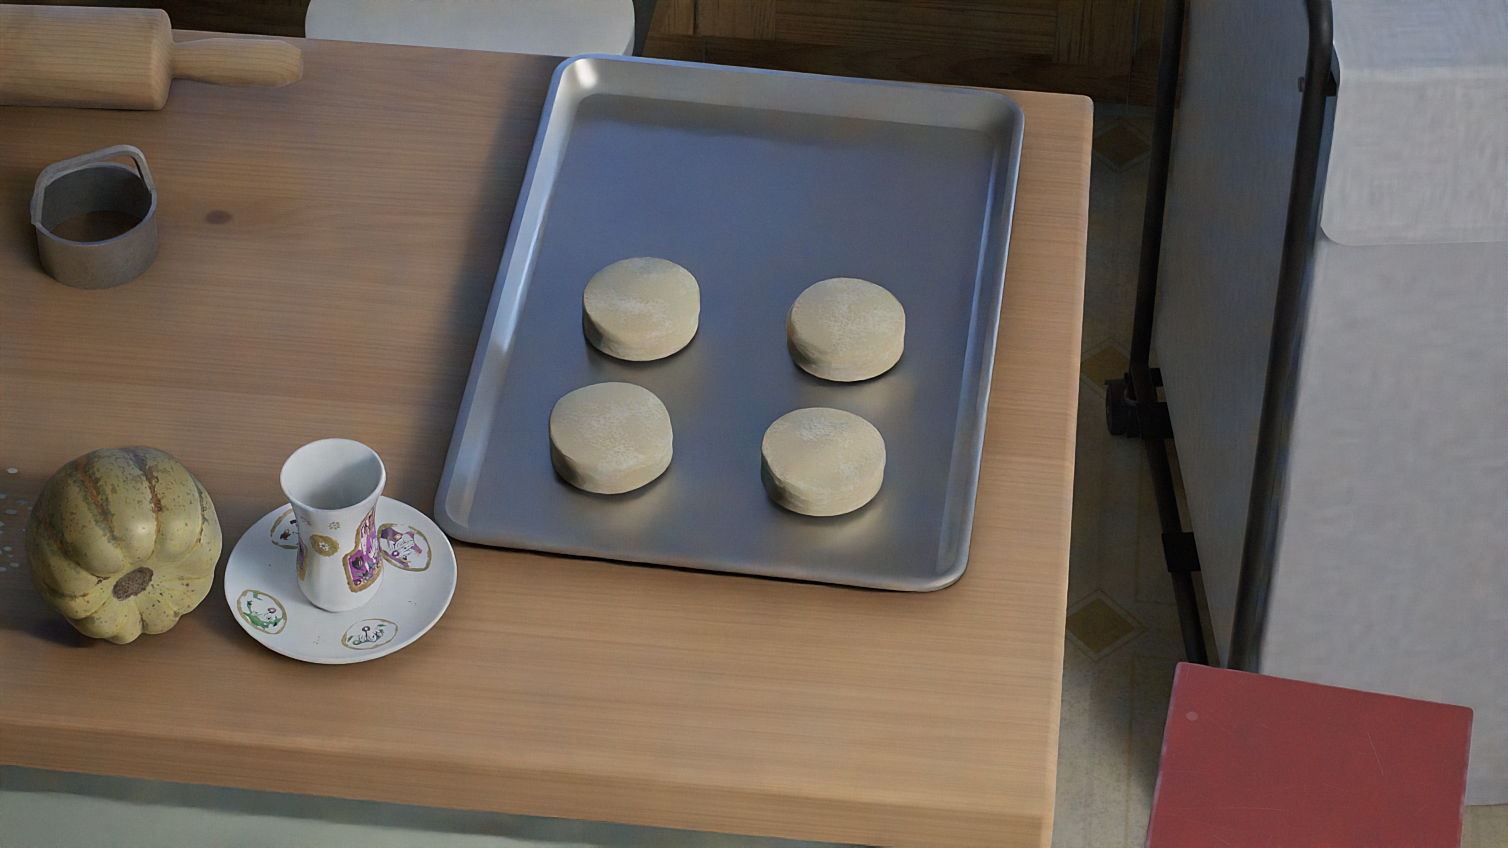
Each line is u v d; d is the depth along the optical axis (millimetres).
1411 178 2518
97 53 2170
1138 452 3306
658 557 1928
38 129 2195
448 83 2228
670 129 2198
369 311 2085
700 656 1904
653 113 2208
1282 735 2389
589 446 1977
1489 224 2548
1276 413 2664
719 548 1956
